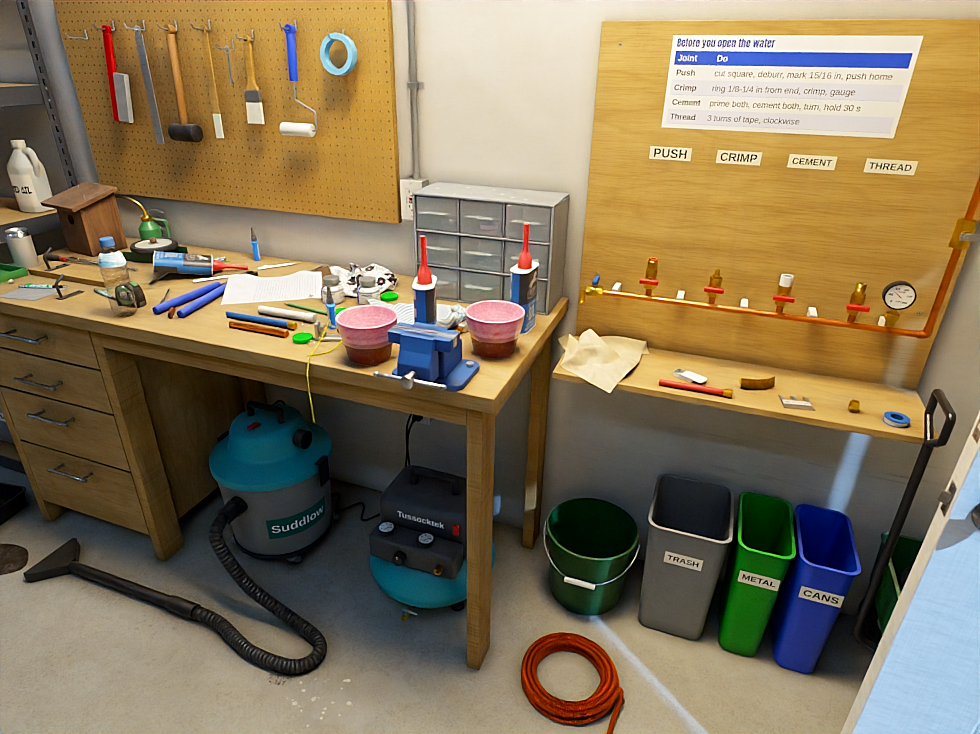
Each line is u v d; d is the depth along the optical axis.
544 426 2.022
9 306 1.766
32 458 2.150
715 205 1.571
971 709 1.109
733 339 1.697
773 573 1.644
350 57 1.696
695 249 1.634
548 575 2.082
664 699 1.687
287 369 1.478
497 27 1.599
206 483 2.298
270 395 2.469
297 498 1.987
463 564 1.872
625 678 1.743
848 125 1.402
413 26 1.658
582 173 1.675
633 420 1.934
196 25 1.875
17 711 1.640
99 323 1.655
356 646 1.828
